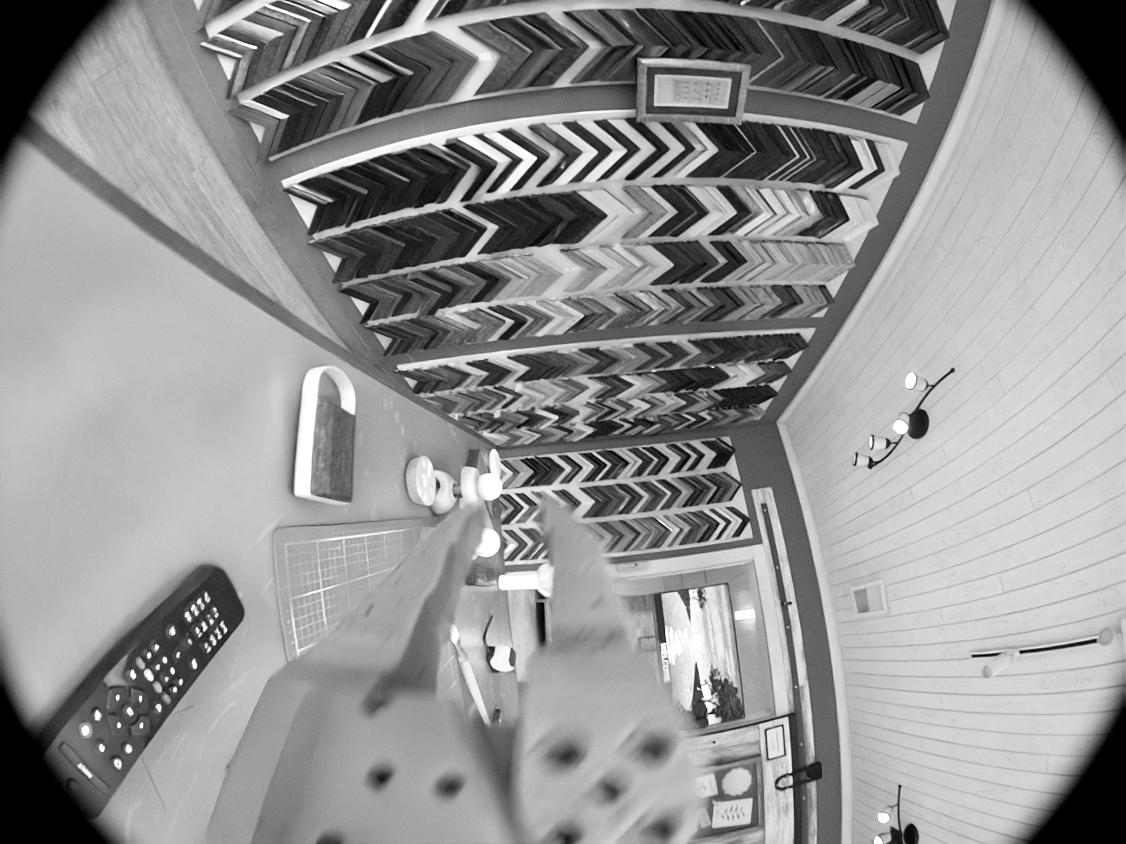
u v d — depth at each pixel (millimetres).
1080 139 377
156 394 188
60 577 97
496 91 928
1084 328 593
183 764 131
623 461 2919
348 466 379
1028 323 836
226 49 593
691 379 2347
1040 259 719
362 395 494
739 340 2045
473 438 1038
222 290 251
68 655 86
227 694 197
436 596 78
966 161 912
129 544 152
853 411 2078
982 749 802
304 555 333
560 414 2592
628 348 2049
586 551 87
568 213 1343
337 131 946
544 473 2925
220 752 166
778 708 2033
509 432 2766
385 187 1161
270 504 301
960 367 1224
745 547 2568
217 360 249
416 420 673
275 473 313
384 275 1523
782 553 2513
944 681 1179
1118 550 449
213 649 186
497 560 1142
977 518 1148
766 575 2461
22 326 82
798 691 2046
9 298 71
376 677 55
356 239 1320
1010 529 961
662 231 1426
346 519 424
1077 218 512
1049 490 782
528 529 2738
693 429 3004
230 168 956
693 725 1919
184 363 214
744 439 2960
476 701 689
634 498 2778
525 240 1435
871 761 1555
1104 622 441
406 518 588
